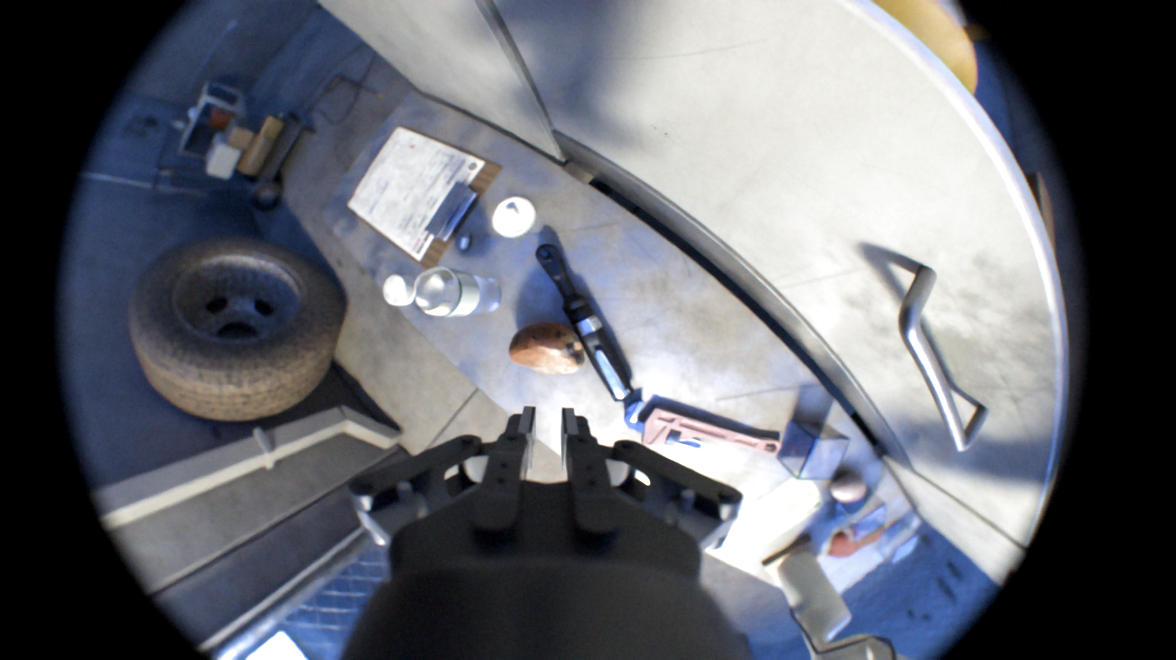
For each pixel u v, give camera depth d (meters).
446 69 0.295
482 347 0.460
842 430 0.358
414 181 0.465
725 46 0.084
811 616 0.203
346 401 1.137
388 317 1.144
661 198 0.323
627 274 0.414
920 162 0.054
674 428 0.393
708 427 0.387
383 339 1.157
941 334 0.099
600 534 0.056
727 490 0.076
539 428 0.452
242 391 0.533
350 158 1.165
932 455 0.175
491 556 0.053
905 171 0.065
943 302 0.086
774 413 0.384
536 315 0.441
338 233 0.514
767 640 0.884
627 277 0.415
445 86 0.376
